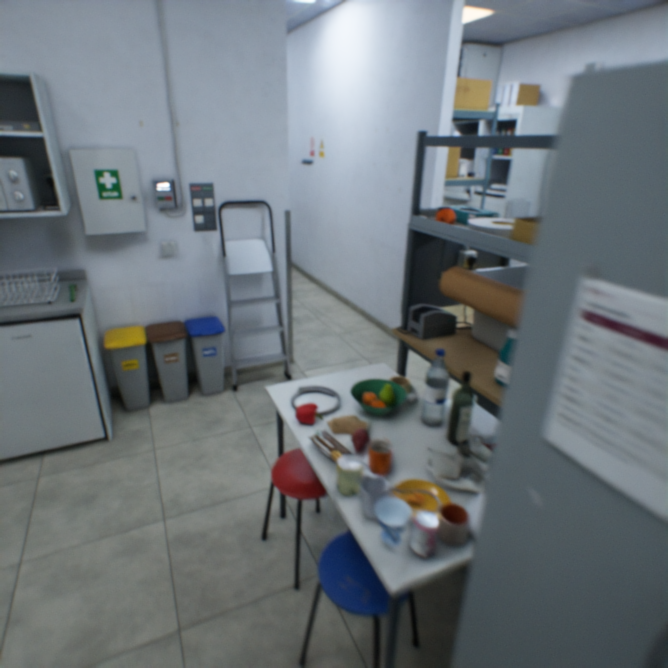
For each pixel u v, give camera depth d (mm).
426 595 1888
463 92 3495
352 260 4942
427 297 2228
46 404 2555
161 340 2973
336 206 5104
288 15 4849
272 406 3200
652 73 562
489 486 957
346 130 4621
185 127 2850
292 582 1931
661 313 591
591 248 666
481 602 1047
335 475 1472
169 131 2821
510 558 932
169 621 1770
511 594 947
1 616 1785
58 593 1873
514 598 940
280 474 1892
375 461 1449
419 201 1968
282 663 1636
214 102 2866
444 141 1738
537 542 856
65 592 1877
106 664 1627
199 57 2744
